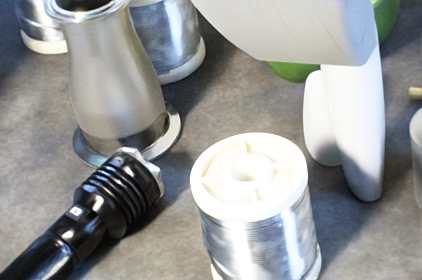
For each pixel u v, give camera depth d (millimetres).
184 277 630
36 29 789
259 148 599
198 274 630
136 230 662
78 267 648
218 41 778
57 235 629
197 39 754
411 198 645
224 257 592
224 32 571
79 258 632
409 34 750
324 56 559
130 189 647
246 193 576
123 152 658
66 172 708
